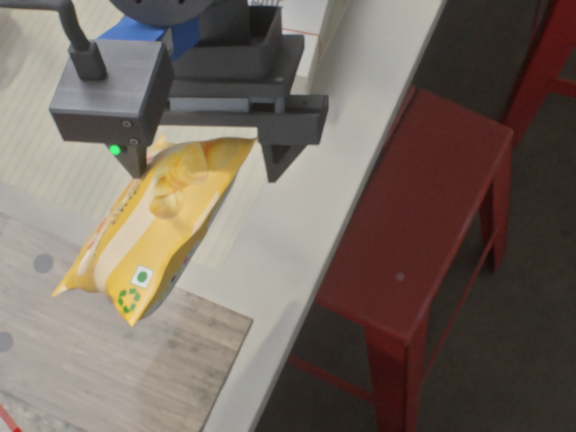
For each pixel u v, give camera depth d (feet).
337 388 5.190
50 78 3.074
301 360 4.545
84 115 1.562
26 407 2.751
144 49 1.607
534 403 5.114
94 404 2.746
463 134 3.990
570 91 4.983
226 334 2.791
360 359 5.232
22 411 2.748
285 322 2.802
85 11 3.142
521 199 5.463
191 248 2.007
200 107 1.917
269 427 5.142
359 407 5.153
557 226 5.406
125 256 1.989
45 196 2.952
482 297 5.303
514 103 5.200
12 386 2.771
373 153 2.949
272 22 1.952
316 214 2.897
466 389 5.155
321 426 5.132
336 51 3.057
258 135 1.920
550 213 5.431
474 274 4.632
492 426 5.089
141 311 1.920
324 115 1.967
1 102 3.056
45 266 2.877
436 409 5.131
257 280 2.844
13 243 2.904
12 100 3.057
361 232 3.882
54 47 3.107
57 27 3.129
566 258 5.347
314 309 5.326
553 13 4.530
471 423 5.099
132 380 2.762
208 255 2.872
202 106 1.916
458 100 5.664
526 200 5.460
